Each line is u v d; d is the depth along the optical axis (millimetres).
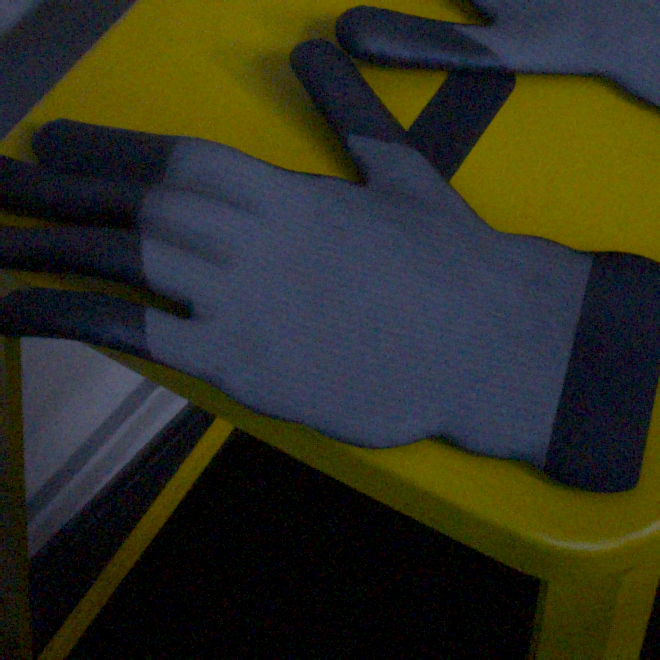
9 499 642
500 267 513
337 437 471
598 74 581
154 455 1101
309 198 524
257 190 519
